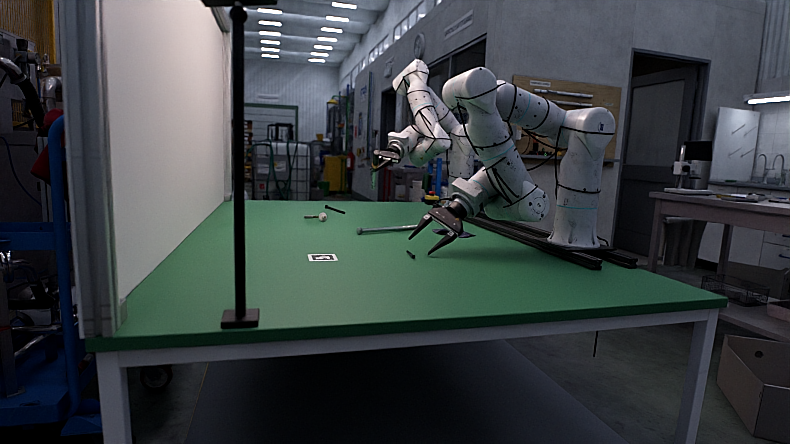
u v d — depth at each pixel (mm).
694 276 4012
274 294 884
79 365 1418
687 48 4008
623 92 3888
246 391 1400
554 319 859
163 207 1111
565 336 2518
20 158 2142
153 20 1000
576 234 1318
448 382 1514
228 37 2291
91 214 626
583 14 3660
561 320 864
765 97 3924
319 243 1395
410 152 2083
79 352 1288
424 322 785
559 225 1354
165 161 1129
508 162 1230
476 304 875
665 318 950
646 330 2649
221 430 1196
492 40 3619
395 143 1979
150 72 984
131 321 714
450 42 4479
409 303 866
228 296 859
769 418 1576
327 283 974
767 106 4213
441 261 1223
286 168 7113
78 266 625
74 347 1234
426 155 2025
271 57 30364
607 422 1684
